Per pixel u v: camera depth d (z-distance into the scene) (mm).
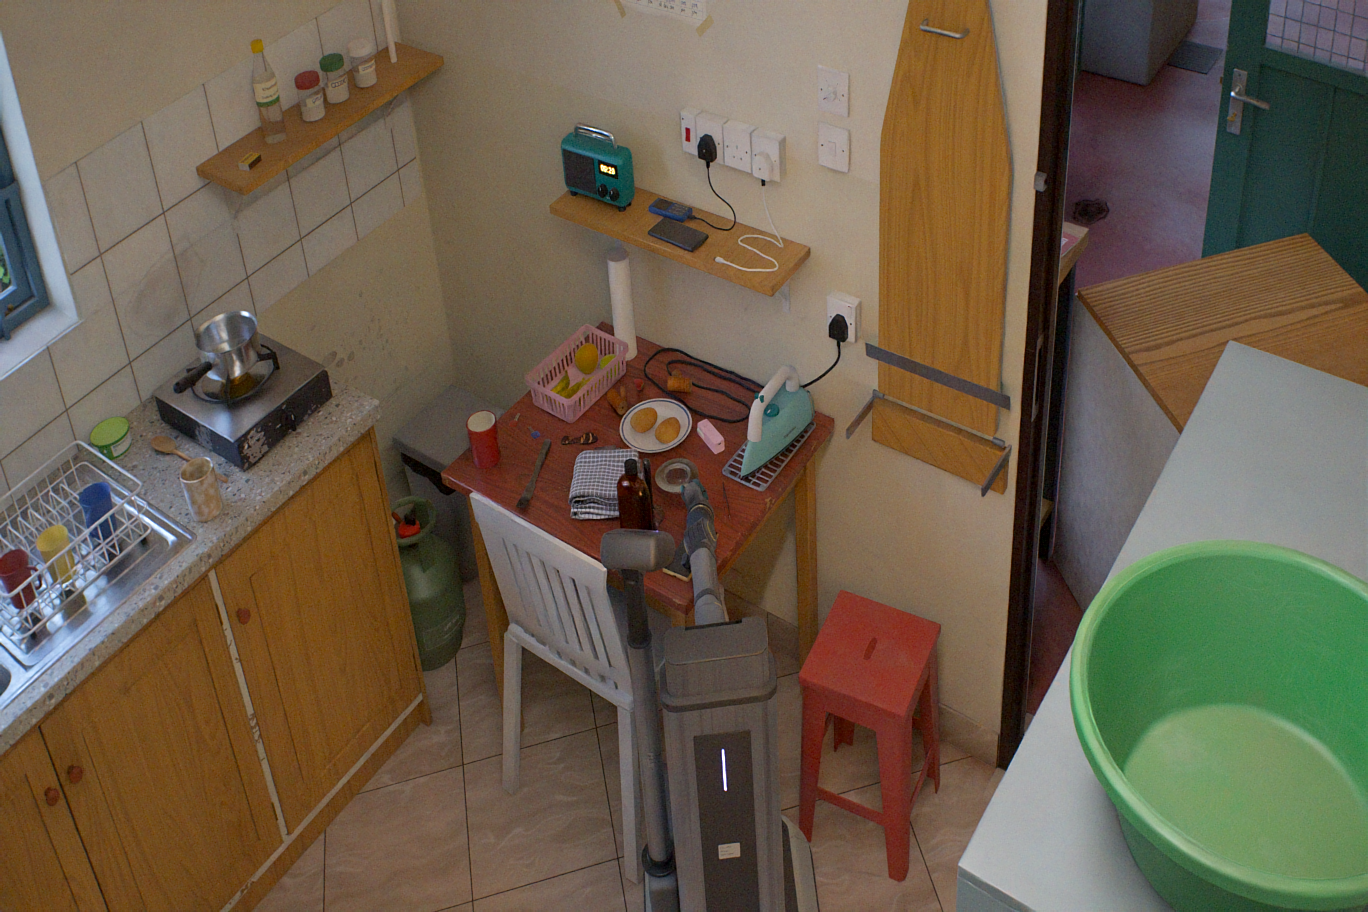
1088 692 1141
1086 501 3949
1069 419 3983
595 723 3935
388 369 4292
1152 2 6323
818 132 3198
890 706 3247
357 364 4174
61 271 3283
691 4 3291
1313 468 1514
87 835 3020
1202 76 6556
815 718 3383
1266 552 1240
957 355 3170
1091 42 6590
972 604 3524
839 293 3362
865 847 3557
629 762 3405
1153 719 1267
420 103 4089
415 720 3963
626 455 3356
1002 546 3381
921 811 3624
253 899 3562
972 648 3589
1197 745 1251
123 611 2971
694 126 3400
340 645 3587
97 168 3275
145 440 3420
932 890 3450
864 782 3707
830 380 3511
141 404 3536
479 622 4270
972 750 3730
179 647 3133
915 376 3274
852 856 3541
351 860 3660
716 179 3473
